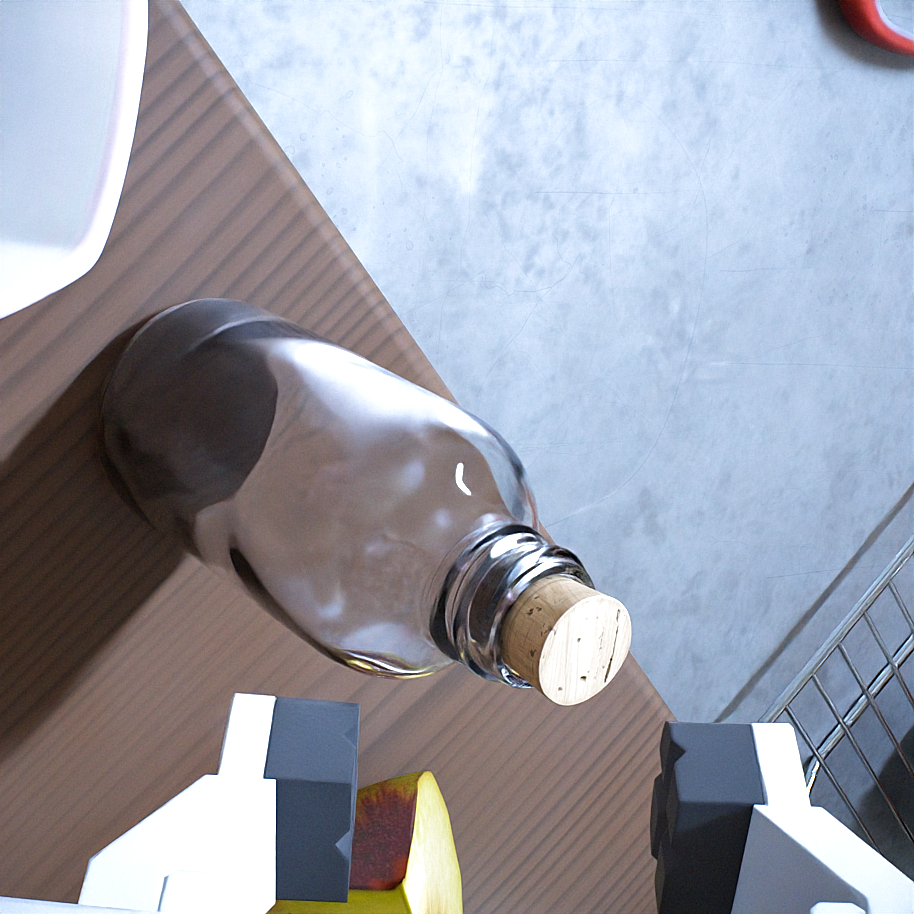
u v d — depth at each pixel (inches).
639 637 20.41
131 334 11.71
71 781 12.54
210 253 11.87
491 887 15.49
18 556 11.73
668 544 20.20
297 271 12.32
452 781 14.78
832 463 21.47
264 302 12.24
